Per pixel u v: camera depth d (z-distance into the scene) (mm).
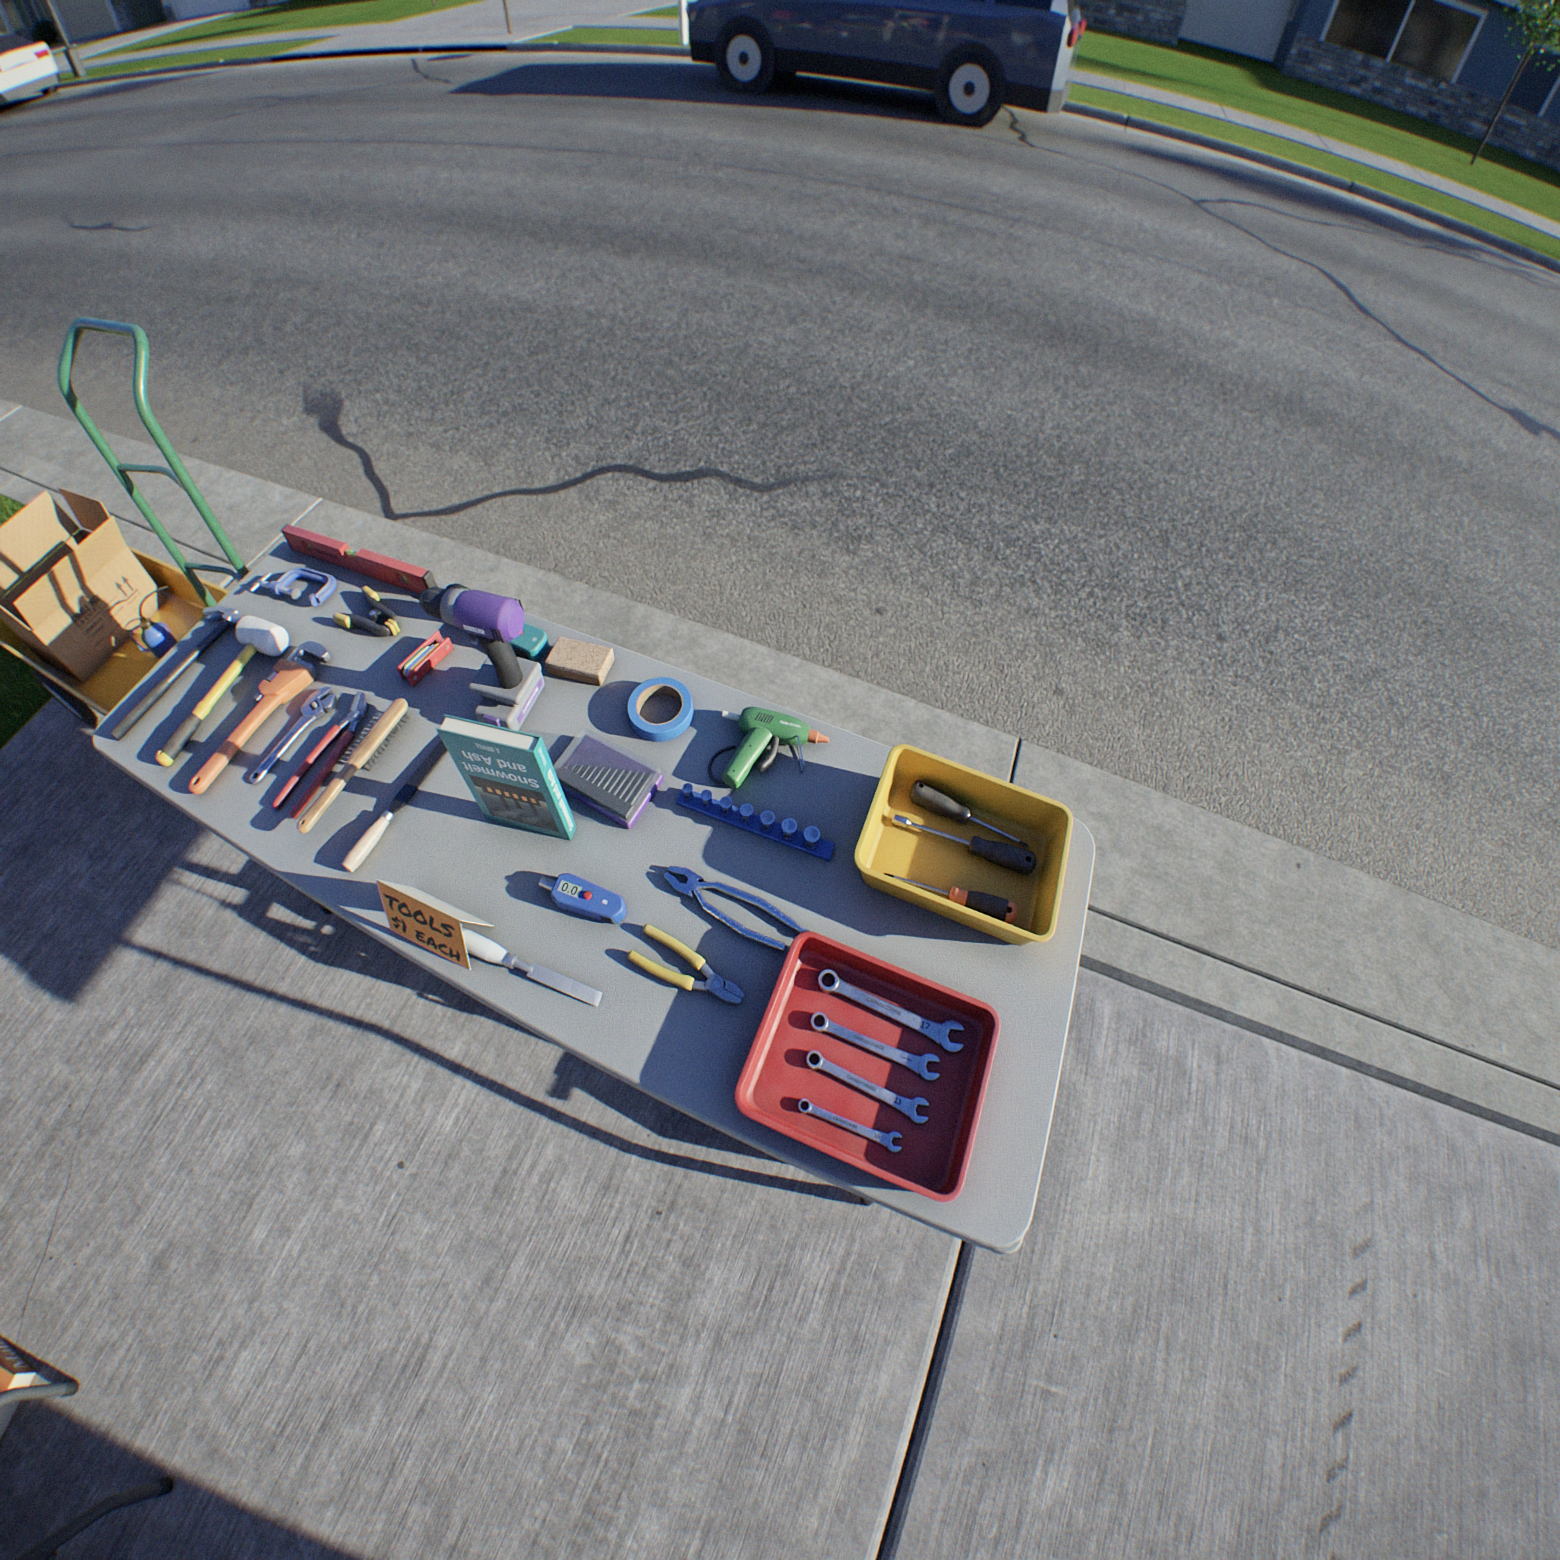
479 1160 1424
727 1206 1404
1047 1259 1354
